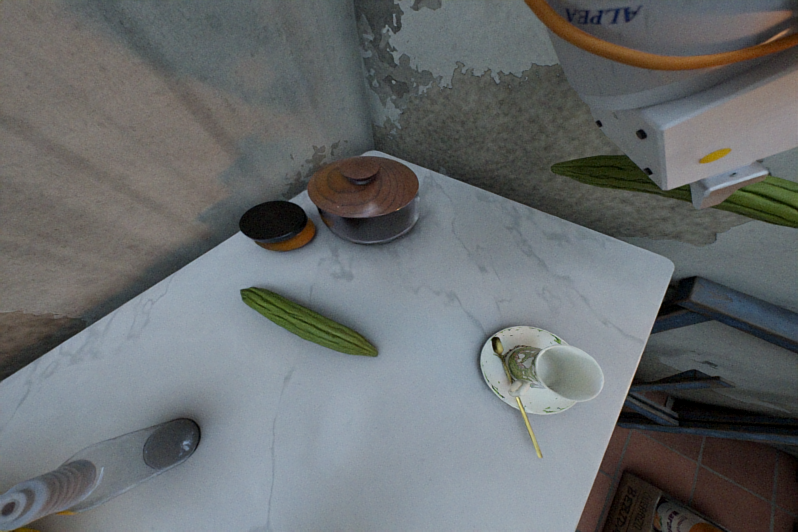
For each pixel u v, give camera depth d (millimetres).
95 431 247
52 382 270
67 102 203
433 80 349
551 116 311
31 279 257
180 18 218
